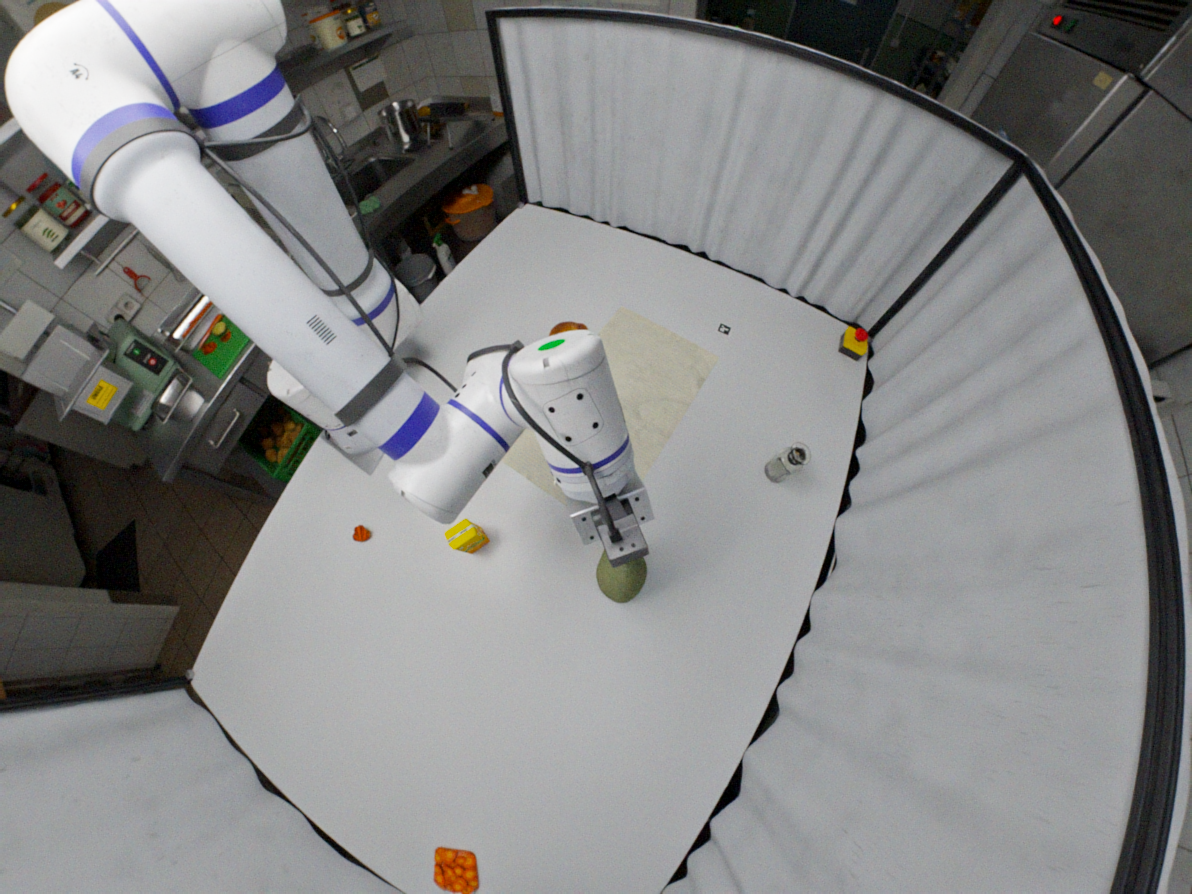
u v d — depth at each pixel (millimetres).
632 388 902
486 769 585
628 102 744
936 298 656
